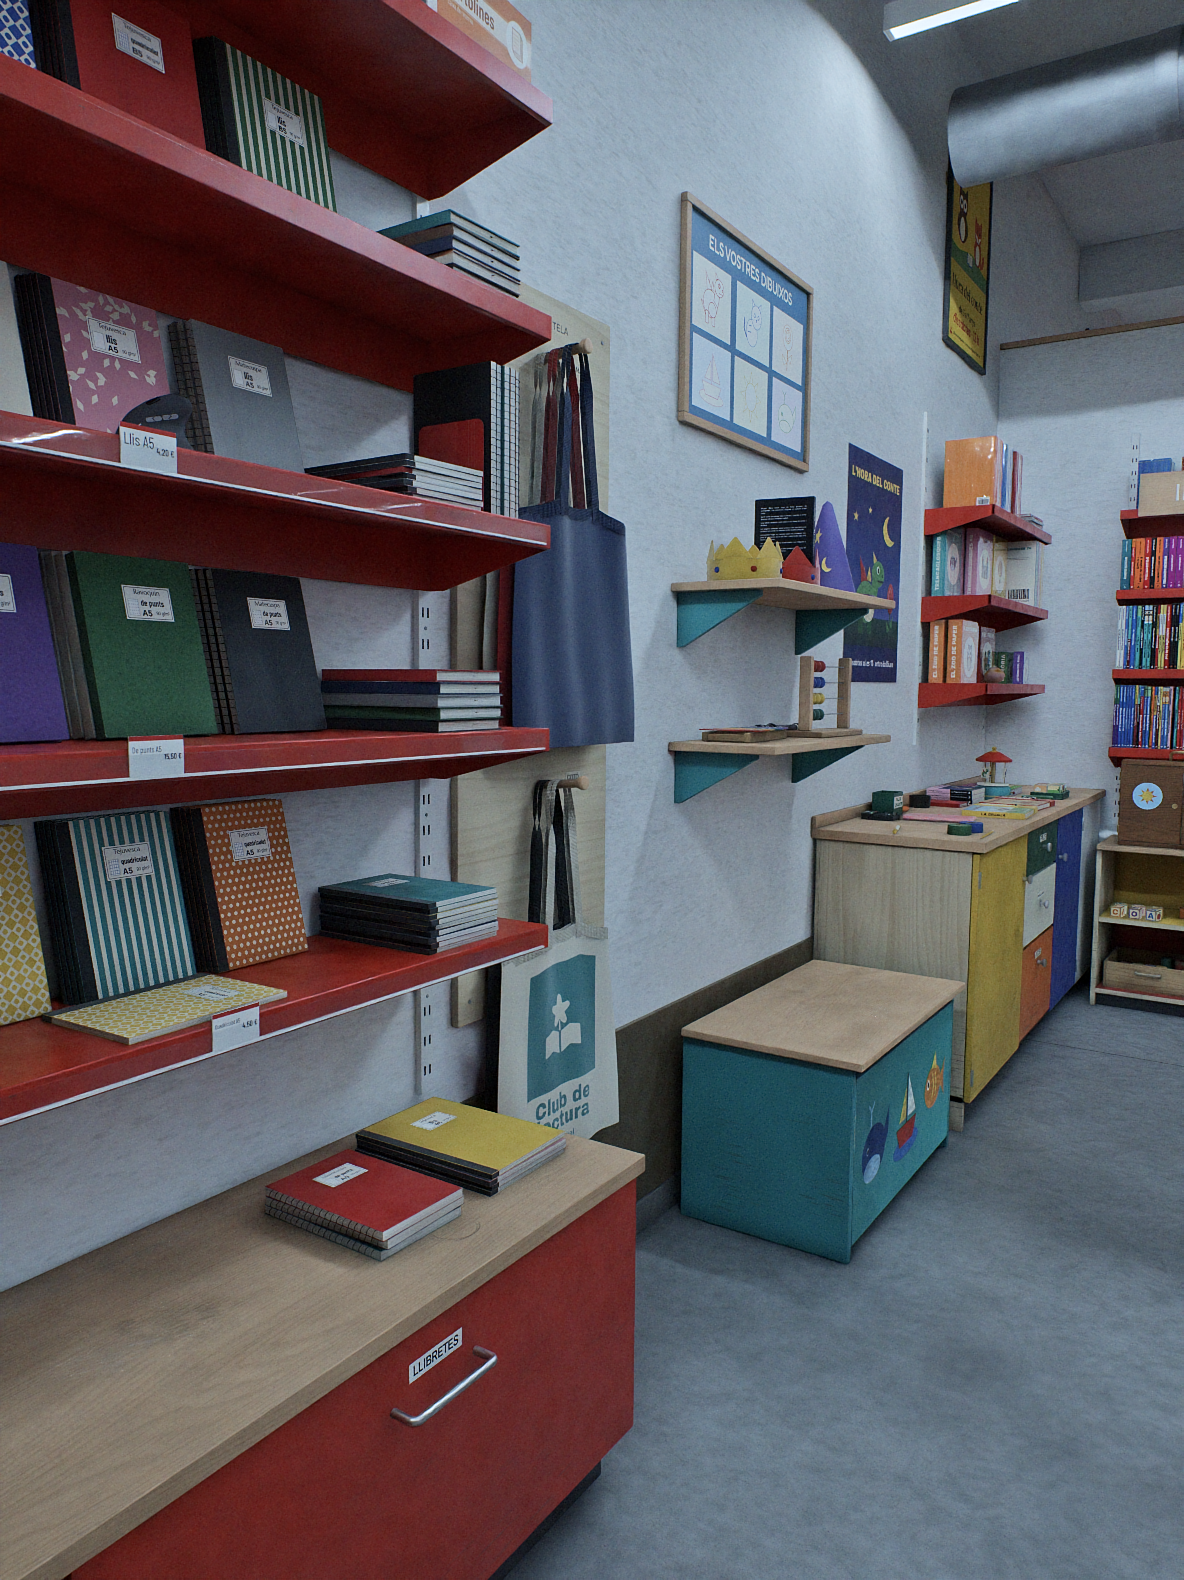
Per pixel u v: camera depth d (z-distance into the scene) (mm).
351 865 1702
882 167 3404
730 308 2611
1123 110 3189
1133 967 4240
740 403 2681
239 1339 1175
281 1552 1097
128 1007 1233
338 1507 1160
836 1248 2357
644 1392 1919
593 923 2248
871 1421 1849
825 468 3164
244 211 1271
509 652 1874
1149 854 4456
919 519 3891
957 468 3892
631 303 2270
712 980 2749
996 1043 3256
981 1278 2299
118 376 1275
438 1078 1901
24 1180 1294
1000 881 3185
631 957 2416
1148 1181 2758
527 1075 1986
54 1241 1329
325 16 1405
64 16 1192
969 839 3008
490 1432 1375
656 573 2414
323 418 1606
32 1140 1299
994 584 4271
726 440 2639
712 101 2503
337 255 1400
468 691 1554
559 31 2020
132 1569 954
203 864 1417
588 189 2122
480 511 1523
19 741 1139
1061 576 4583
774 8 2734
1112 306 5938
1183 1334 2106
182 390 1381
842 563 2813
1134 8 3797
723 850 2759
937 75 3786
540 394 1955
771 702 2947
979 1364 2007
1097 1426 1841
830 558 2805
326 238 1269
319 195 1483
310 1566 1131
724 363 2601
